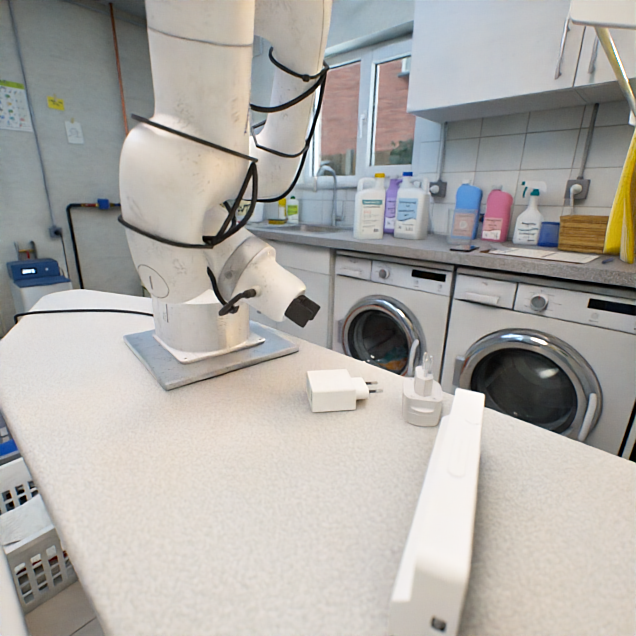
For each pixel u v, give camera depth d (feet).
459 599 0.541
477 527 0.855
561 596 0.708
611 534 0.841
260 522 0.860
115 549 0.790
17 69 8.214
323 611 0.677
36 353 1.739
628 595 0.711
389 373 1.597
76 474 0.998
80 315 2.284
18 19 8.052
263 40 8.528
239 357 1.654
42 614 3.327
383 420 1.261
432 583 0.556
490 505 0.917
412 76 5.327
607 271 3.480
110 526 0.844
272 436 1.168
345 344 6.088
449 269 4.759
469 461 0.757
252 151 1.549
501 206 5.431
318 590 0.713
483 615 0.674
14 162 8.519
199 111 0.955
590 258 4.045
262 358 1.678
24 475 3.975
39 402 1.336
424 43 5.120
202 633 0.641
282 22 1.131
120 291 10.856
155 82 0.958
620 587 0.726
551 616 0.674
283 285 1.240
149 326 2.116
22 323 2.129
